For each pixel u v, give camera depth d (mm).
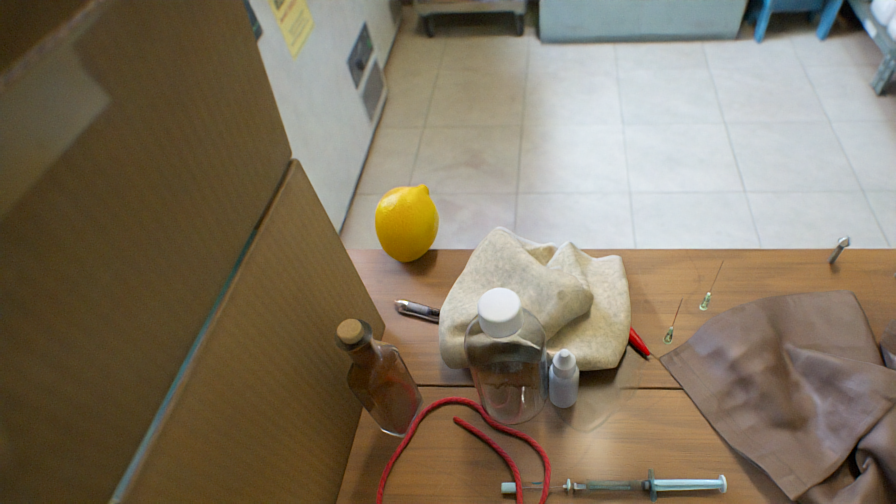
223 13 222
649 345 455
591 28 2187
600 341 424
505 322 312
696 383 430
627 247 1575
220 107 229
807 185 1701
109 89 167
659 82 2075
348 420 401
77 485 176
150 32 181
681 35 2220
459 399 427
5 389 145
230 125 238
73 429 171
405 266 519
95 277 172
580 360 414
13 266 143
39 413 157
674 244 1575
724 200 1675
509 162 1826
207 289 238
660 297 485
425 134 1938
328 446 368
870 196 1660
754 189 1699
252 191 266
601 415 419
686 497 380
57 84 148
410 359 457
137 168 184
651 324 468
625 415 419
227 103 234
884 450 355
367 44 1812
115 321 184
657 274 501
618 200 1694
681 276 498
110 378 185
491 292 323
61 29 150
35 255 149
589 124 1935
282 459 309
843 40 2203
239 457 269
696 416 416
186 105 206
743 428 406
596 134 1898
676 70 2120
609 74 2122
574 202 1697
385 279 511
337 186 1591
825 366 401
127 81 174
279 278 298
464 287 457
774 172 1743
